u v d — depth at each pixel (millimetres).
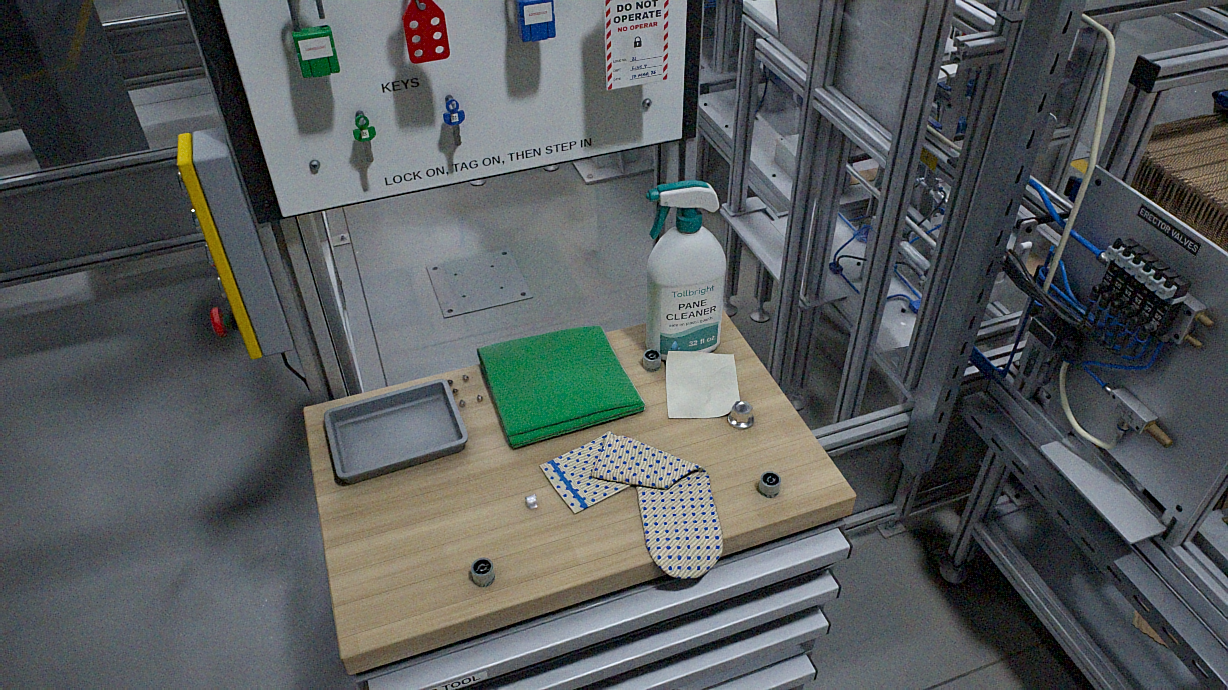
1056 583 1740
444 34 917
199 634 1922
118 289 2843
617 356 1295
